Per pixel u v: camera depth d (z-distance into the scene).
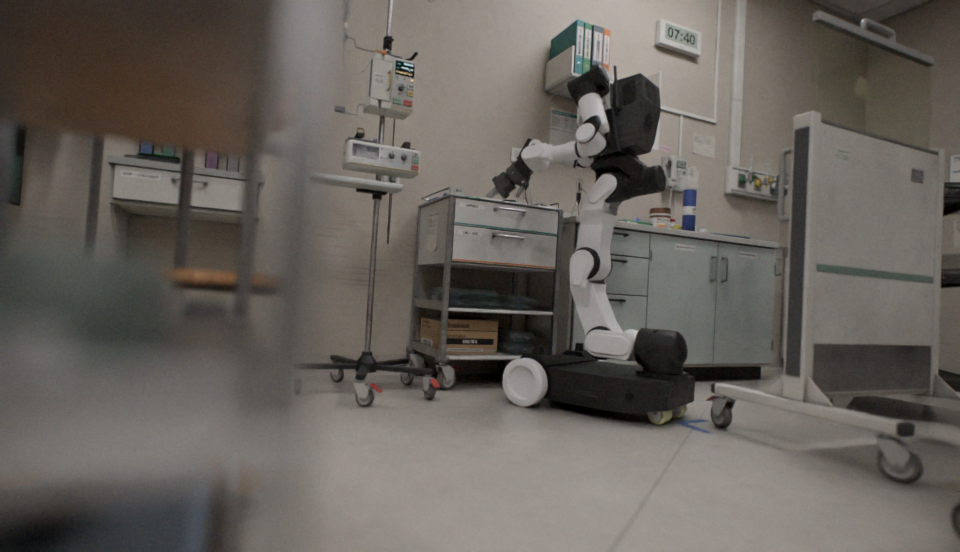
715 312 3.238
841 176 1.819
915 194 2.004
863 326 1.865
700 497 1.278
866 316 1.873
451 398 2.304
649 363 2.090
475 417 1.978
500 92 3.153
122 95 0.516
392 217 2.874
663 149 3.676
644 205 3.604
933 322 2.046
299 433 0.190
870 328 1.882
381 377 2.735
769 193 4.040
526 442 1.678
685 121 3.767
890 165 1.938
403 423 1.827
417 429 1.759
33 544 0.362
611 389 2.037
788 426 2.115
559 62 3.133
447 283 2.479
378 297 2.839
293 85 0.191
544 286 3.044
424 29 2.957
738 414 2.298
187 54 0.412
